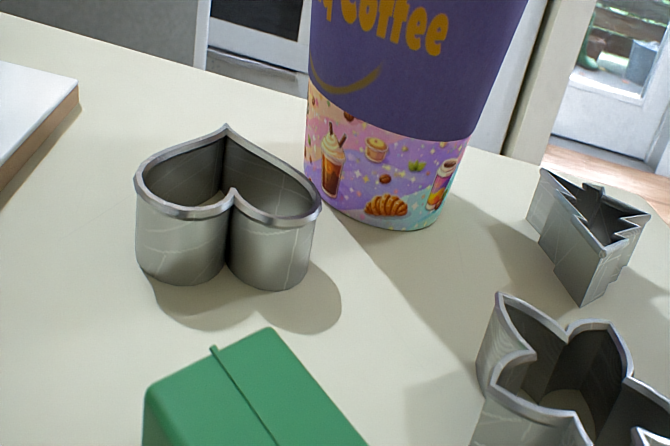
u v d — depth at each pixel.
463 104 0.157
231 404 0.088
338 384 0.118
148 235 0.126
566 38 1.915
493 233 0.189
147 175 0.134
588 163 2.779
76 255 0.129
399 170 0.162
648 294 0.182
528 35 1.953
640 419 0.115
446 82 0.150
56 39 0.225
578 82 2.856
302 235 0.134
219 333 0.121
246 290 0.134
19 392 0.098
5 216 0.133
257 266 0.133
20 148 0.148
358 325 0.135
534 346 0.127
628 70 4.667
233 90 0.229
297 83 2.133
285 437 0.086
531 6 1.916
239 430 0.085
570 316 0.161
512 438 0.104
